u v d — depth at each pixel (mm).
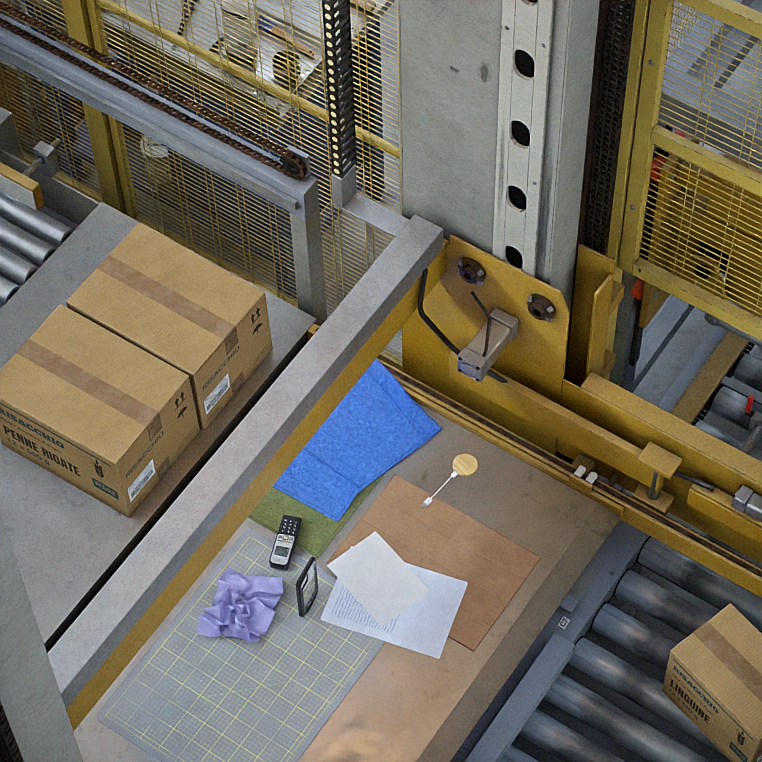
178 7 5909
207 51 5458
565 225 4706
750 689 4881
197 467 5245
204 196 6317
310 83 5744
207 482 4468
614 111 4477
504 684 5101
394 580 4998
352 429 5234
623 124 4665
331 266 5865
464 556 5032
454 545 5049
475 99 4472
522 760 5031
